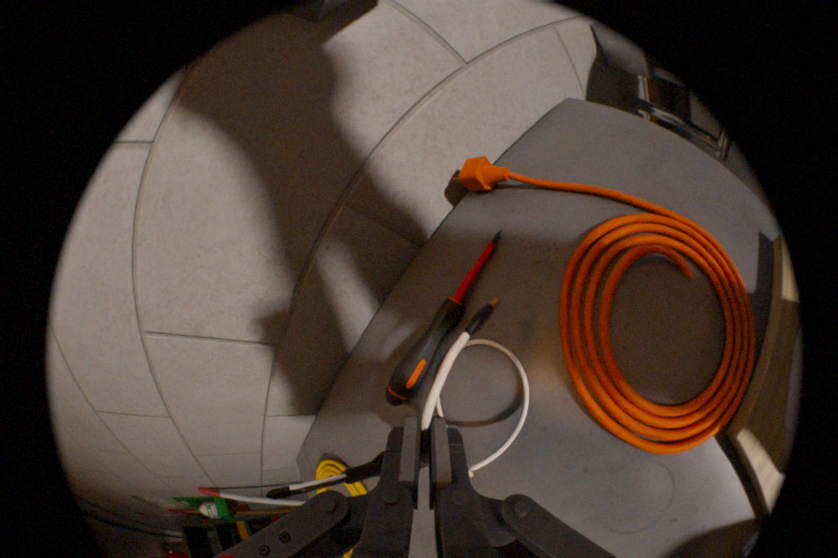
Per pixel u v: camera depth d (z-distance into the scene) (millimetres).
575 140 101
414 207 198
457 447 80
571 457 119
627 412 93
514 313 158
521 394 150
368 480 271
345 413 315
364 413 280
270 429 376
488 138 149
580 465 113
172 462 233
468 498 54
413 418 90
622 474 90
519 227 153
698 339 59
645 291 89
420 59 53
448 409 193
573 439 120
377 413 261
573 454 118
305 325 248
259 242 141
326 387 374
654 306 85
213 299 145
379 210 183
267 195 113
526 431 145
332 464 331
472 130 137
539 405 140
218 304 153
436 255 214
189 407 201
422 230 228
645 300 89
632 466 86
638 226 81
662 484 65
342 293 244
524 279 152
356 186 151
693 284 59
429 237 241
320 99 66
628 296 98
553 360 136
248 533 887
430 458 77
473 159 146
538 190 138
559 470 123
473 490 56
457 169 176
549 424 134
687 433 57
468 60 57
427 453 94
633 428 88
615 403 103
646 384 89
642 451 84
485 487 160
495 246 169
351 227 184
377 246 218
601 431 107
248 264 149
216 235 107
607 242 101
